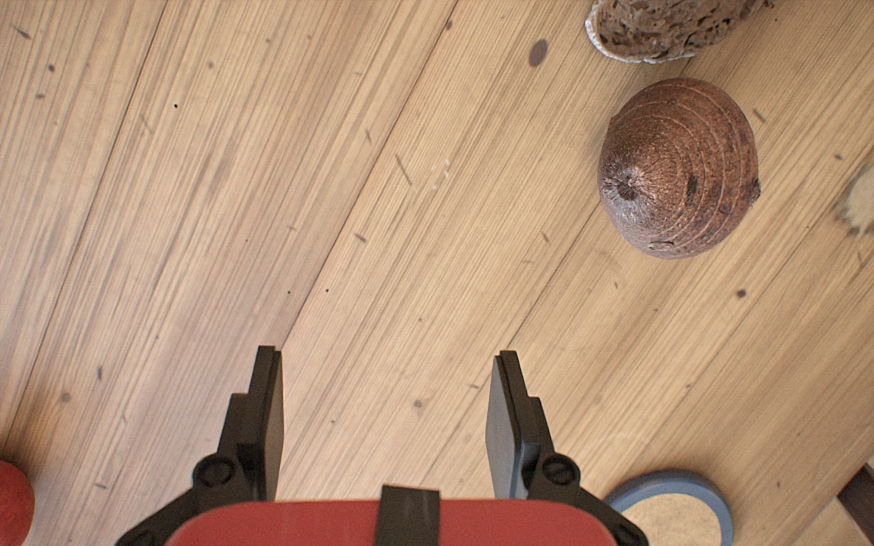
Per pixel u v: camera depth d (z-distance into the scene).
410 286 0.472
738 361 0.527
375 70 0.411
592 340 0.505
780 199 0.475
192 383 0.484
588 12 0.411
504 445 0.198
